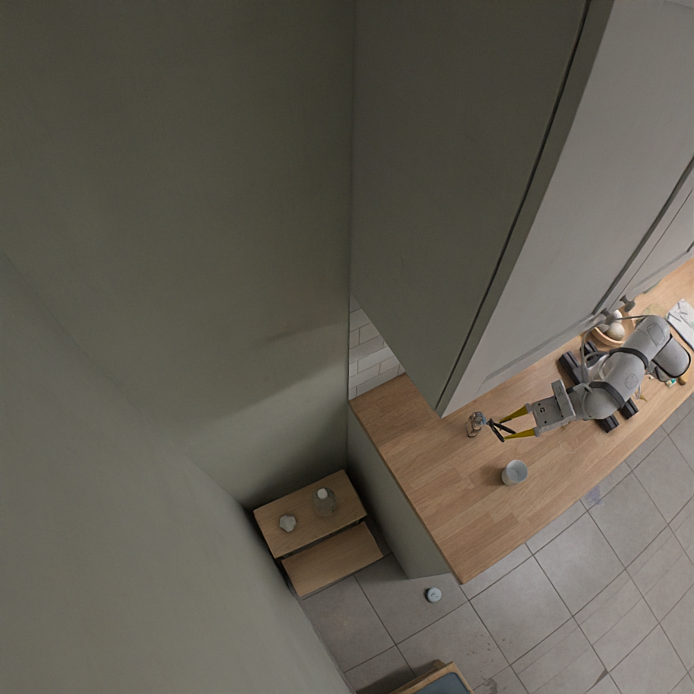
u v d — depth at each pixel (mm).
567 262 504
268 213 635
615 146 338
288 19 403
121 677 276
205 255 635
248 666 614
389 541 1891
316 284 835
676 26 230
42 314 507
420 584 1876
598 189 390
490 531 1154
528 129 309
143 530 539
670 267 899
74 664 230
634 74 250
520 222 375
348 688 1542
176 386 857
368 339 1106
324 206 681
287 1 383
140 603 403
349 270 848
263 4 374
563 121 276
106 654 279
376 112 499
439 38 338
